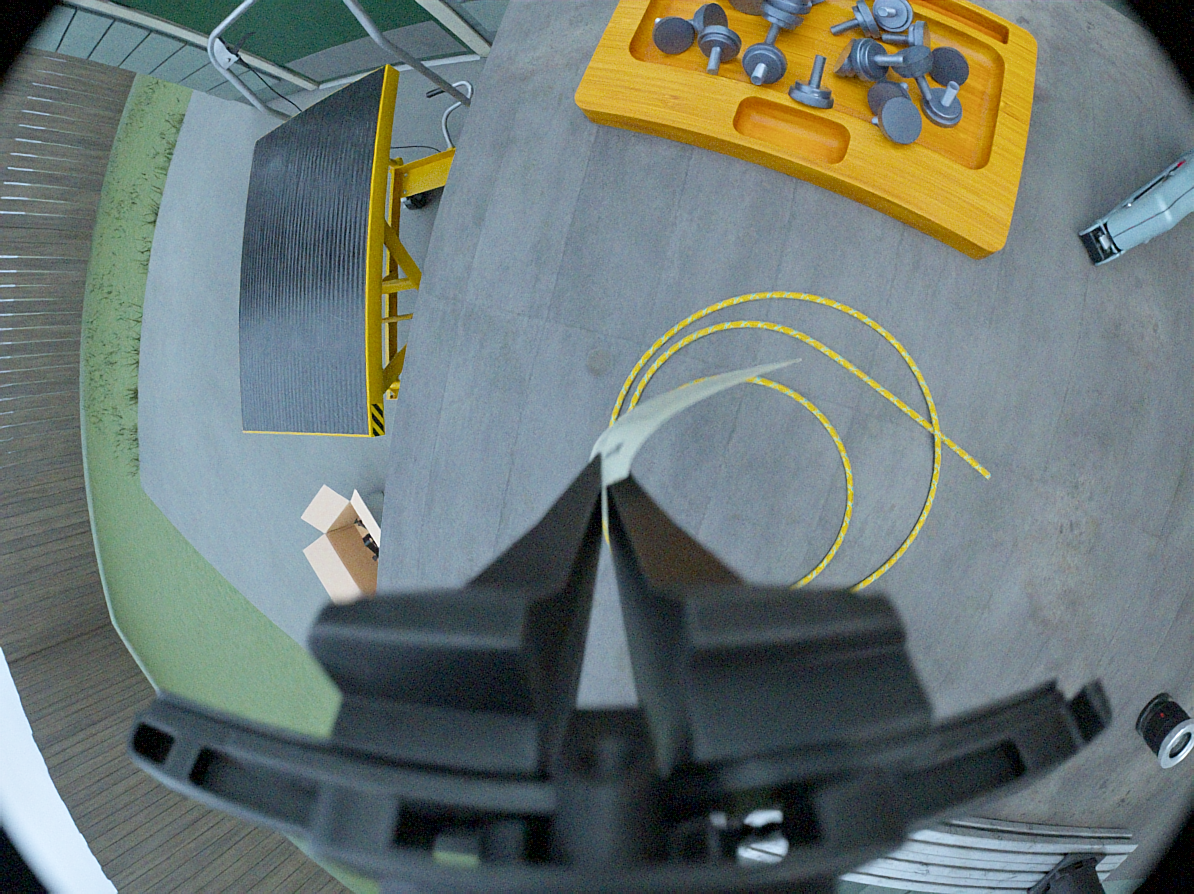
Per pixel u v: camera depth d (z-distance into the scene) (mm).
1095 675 219
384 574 436
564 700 79
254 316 852
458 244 354
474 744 53
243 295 861
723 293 294
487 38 1126
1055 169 191
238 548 2095
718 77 245
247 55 1125
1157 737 162
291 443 1775
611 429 157
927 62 176
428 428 389
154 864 1891
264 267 823
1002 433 241
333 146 718
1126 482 203
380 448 1586
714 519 318
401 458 404
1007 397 236
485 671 50
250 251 840
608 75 268
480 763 51
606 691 369
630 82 265
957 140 210
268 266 818
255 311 849
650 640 75
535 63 308
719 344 300
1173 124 124
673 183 292
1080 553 223
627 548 90
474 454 376
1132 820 186
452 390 375
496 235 342
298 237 775
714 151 278
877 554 282
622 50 261
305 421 824
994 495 247
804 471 293
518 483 366
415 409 391
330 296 758
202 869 2136
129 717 3073
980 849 240
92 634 3674
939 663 272
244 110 1714
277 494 1867
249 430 904
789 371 287
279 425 857
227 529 2115
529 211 330
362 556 1630
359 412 765
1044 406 226
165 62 1018
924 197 217
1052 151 189
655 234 302
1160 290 169
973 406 246
